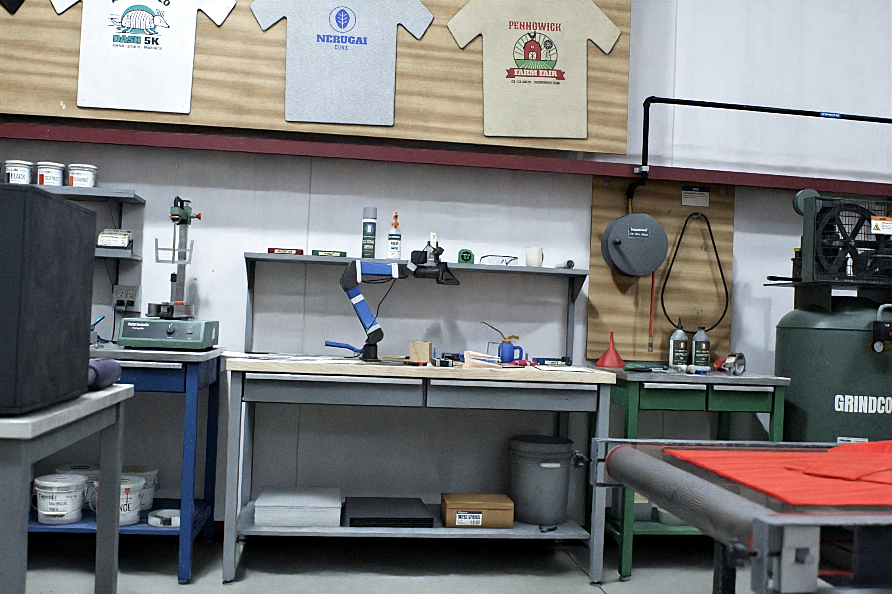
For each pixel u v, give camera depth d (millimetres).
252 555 3802
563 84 4074
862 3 4532
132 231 4017
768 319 4422
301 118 3910
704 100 4401
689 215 4311
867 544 1333
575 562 3919
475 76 4029
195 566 3595
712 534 1506
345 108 3937
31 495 3592
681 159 4378
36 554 3633
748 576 3786
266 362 3390
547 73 4065
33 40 3770
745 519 1395
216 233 4068
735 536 1405
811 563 1263
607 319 4280
